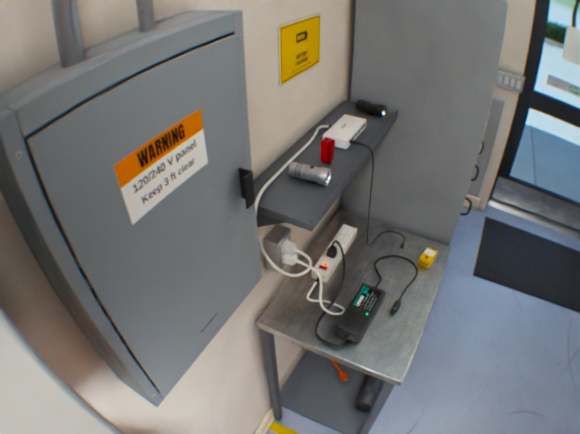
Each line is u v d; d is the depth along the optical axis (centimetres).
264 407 158.2
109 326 44.7
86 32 37.2
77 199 34.8
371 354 104.5
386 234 142.1
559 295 223.5
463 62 97.5
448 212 131.5
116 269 43.2
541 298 223.1
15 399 10.3
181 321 60.0
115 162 38.2
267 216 88.0
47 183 30.6
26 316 41.4
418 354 199.8
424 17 94.8
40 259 39.2
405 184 133.8
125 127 37.8
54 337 47.0
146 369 54.2
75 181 33.8
